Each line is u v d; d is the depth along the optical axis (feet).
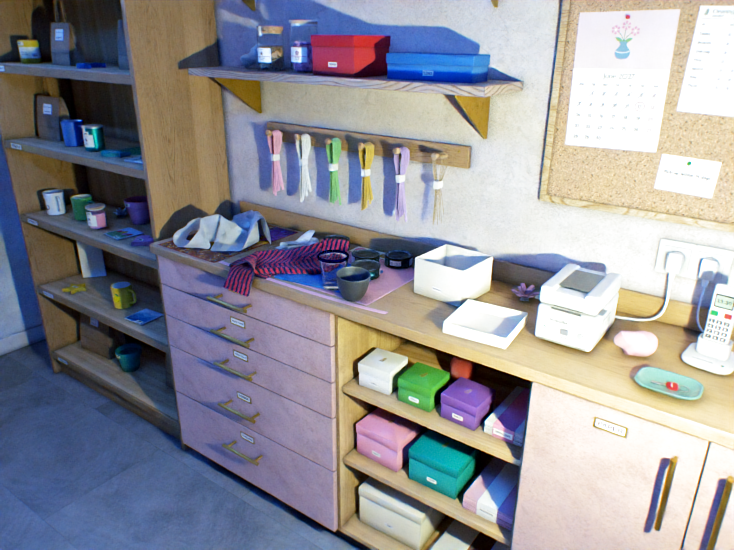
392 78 5.070
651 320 4.866
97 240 7.575
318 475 6.066
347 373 5.632
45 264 9.046
